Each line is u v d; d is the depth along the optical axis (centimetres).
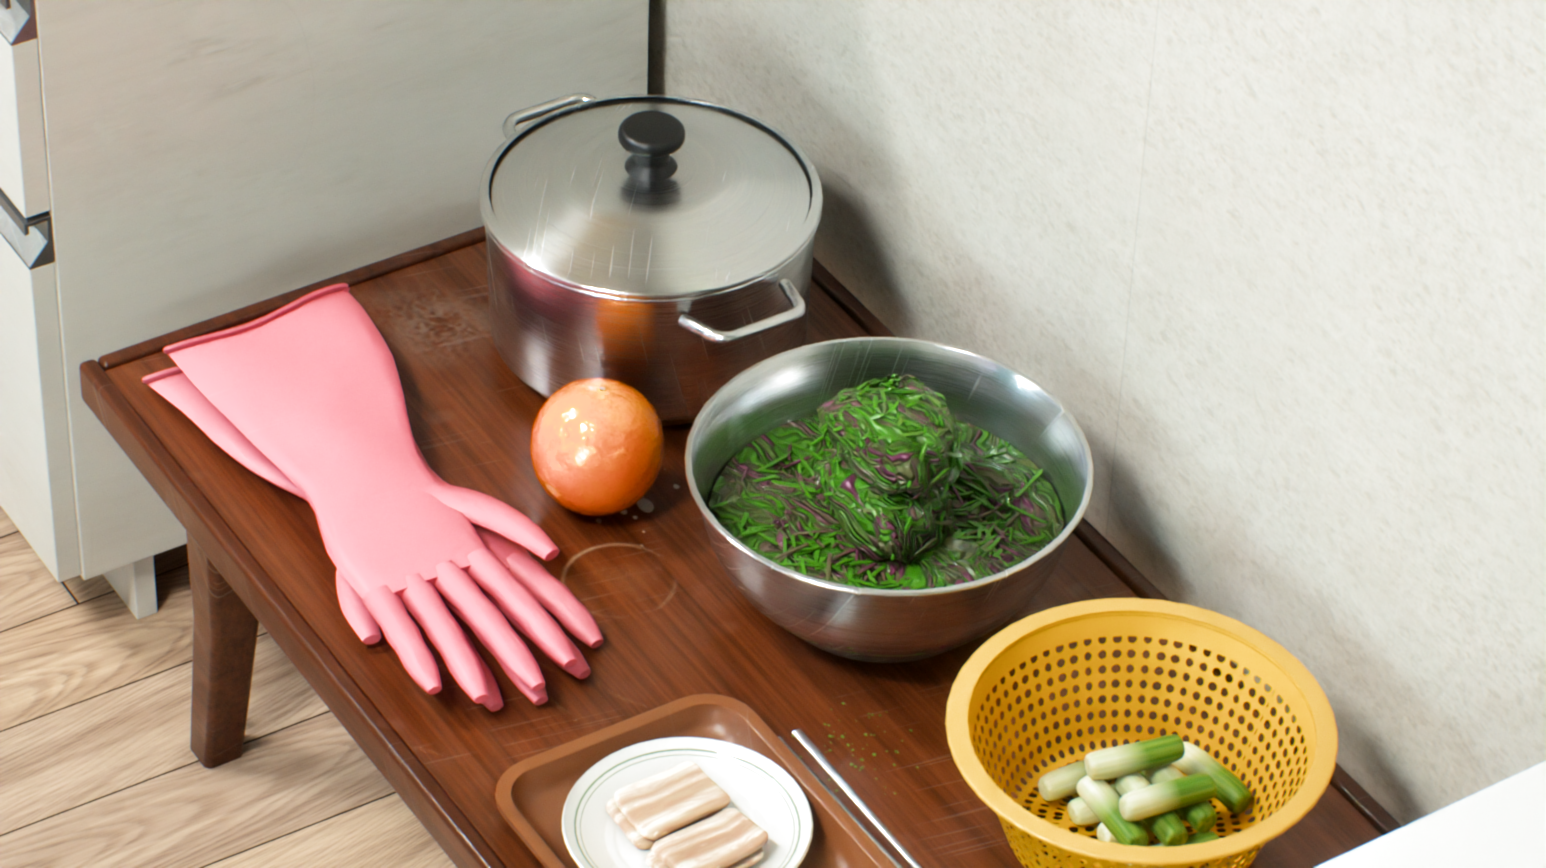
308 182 291.0
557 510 269.0
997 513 260.9
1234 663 260.0
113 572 307.2
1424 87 230.1
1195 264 254.7
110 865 287.8
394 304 284.0
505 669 256.2
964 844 248.2
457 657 254.0
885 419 253.6
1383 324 240.4
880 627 251.8
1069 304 268.3
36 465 294.6
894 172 281.5
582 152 274.3
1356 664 253.7
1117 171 258.7
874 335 282.7
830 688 257.7
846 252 290.4
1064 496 261.7
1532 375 230.1
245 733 297.8
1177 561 267.1
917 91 275.6
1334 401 247.0
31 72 273.8
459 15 290.0
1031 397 264.0
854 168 285.8
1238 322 252.8
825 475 258.2
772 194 273.1
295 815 292.0
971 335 279.8
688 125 277.0
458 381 278.2
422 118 293.3
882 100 279.8
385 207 295.9
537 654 259.1
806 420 267.1
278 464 267.0
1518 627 238.5
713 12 295.5
